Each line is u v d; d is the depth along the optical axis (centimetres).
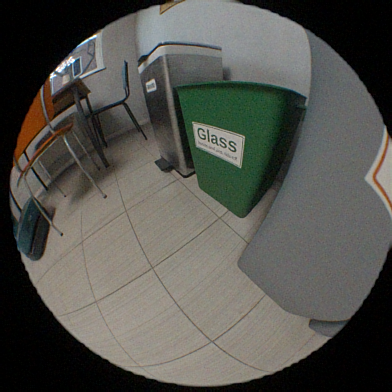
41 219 34.3
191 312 24.6
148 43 53.9
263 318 20.9
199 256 36.6
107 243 39.2
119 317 20.6
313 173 5.5
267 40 18.1
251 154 24.0
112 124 123.1
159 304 26.0
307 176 5.9
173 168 67.2
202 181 49.7
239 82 14.7
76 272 28.0
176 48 21.1
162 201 52.9
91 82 67.6
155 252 37.7
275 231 11.1
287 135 24.8
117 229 43.8
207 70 32.6
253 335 17.6
